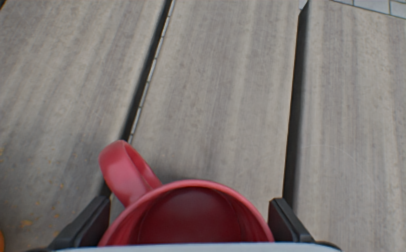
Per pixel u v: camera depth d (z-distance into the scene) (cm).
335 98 26.2
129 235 15.9
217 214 20.3
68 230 9.8
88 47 23.7
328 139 24.5
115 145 14.4
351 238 21.8
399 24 31.1
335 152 24.2
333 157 24.0
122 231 13.2
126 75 23.4
